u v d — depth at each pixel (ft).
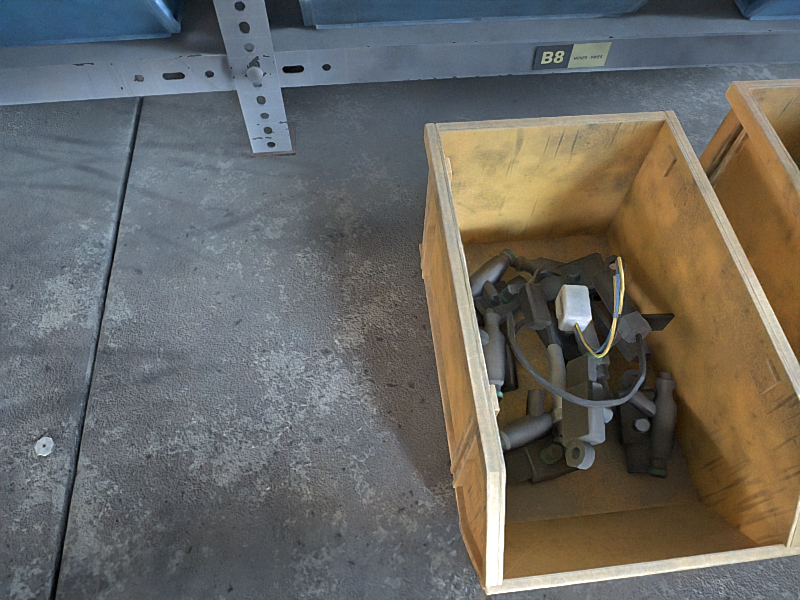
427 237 1.535
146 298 1.684
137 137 2.018
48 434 1.472
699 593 1.310
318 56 1.686
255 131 1.892
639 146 1.475
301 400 1.533
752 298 1.143
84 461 1.439
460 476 1.303
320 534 1.363
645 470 1.378
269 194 1.895
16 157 1.961
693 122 2.111
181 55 1.644
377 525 1.376
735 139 1.522
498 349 1.447
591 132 1.415
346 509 1.394
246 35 1.595
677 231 1.393
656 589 1.314
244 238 1.802
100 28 1.589
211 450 1.460
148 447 1.461
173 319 1.651
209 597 1.289
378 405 1.530
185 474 1.428
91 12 1.484
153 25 1.600
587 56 1.778
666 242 1.447
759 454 1.154
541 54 1.755
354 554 1.342
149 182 1.913
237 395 1.537
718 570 1.336
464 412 1.275
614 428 1.475
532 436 1.338
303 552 1.342
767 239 1.438
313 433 1.488
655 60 1.819
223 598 1.289
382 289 1.715
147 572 1.312
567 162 1.500
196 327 1.639
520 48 1.733
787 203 1.331
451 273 1.163
